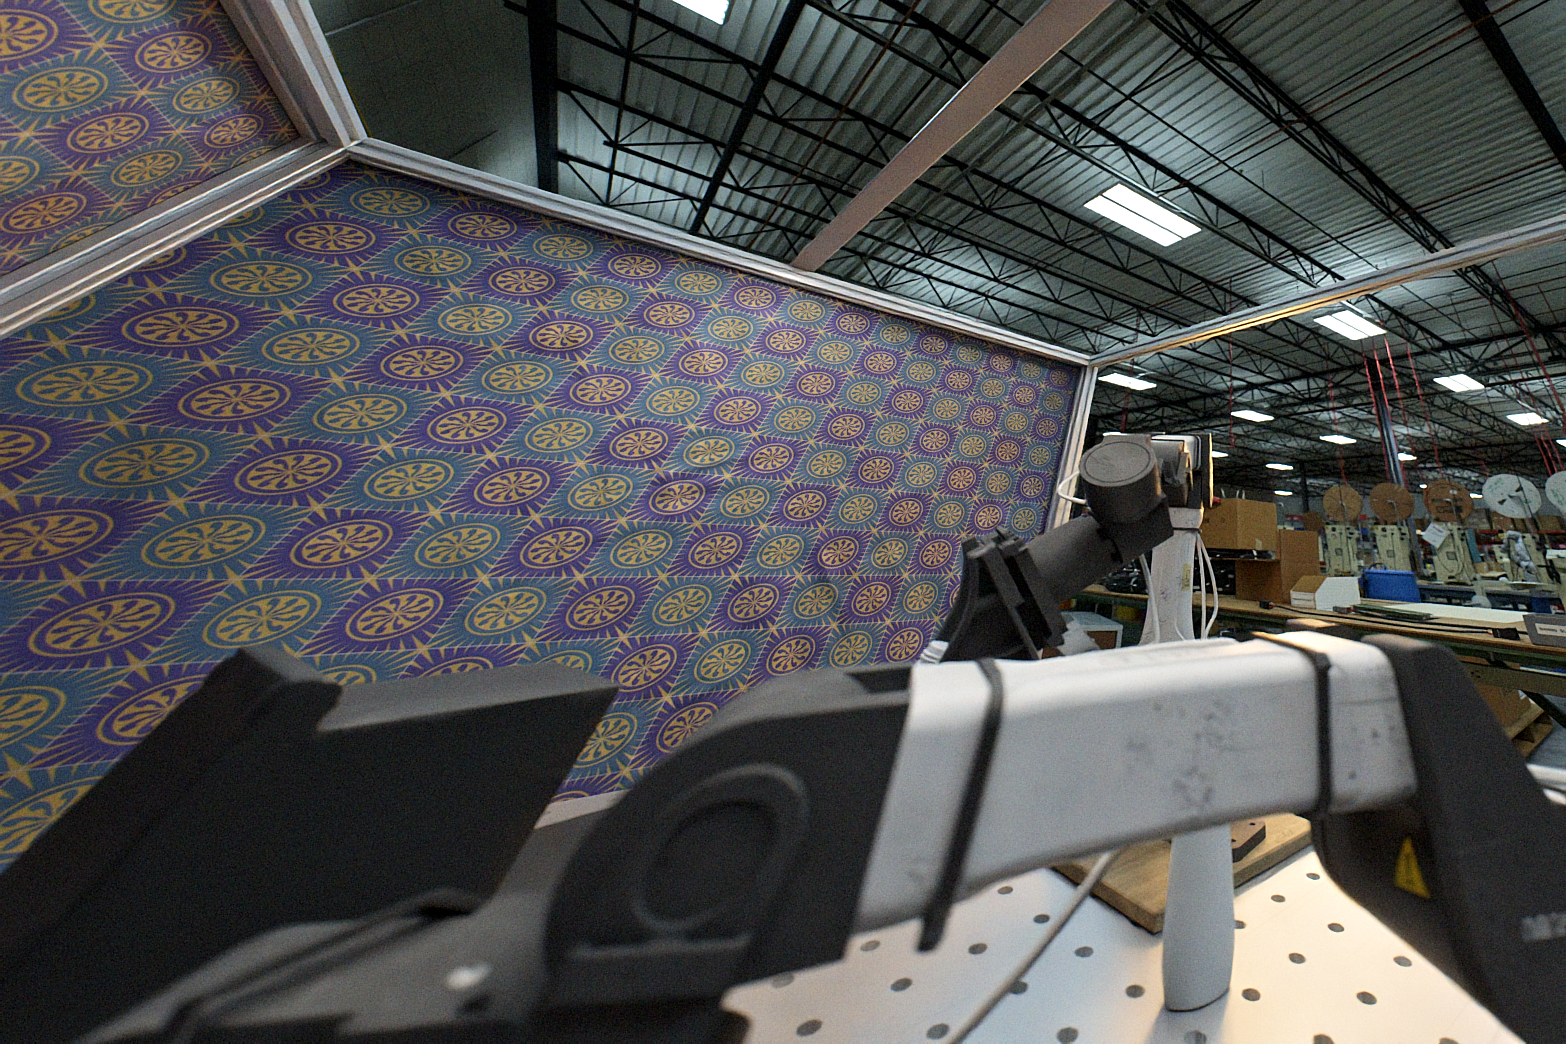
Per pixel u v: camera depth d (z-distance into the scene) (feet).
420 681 0.854
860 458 2.722
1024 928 1.210
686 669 1.998
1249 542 7.717
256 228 1.777
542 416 2.032
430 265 2.007
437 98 13.839
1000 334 3.580
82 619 1.341
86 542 1.384
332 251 1.864
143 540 1.434
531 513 1.910
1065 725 0.551
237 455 1.578
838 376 2.824
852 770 0.460
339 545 1.626
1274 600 6.371
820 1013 0.977
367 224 1.946
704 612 2.097
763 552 2.299
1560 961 0.537
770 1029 0.942
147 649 1.377
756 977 0.382
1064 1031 0.964
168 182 1.608
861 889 0.423
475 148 16.624
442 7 12.066
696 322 2.500
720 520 2.249
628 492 2.100
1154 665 0.650
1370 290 2.694
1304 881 1.420
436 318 1.959
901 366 3.084
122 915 0.550
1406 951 1.182
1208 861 1.147
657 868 0.384
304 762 0.650
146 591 1.408
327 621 1.560
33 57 1.176
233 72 1.542
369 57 11.382
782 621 2.242
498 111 16.328
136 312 1.569
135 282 1.589
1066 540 1.247
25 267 1.443
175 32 1.359
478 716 0.765
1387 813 0.667
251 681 0.698
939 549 2.788
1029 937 1.183
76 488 1.405
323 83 1.707
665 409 2.286
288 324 1.738
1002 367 3.555
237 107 1.622
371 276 1.899
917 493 2.836
